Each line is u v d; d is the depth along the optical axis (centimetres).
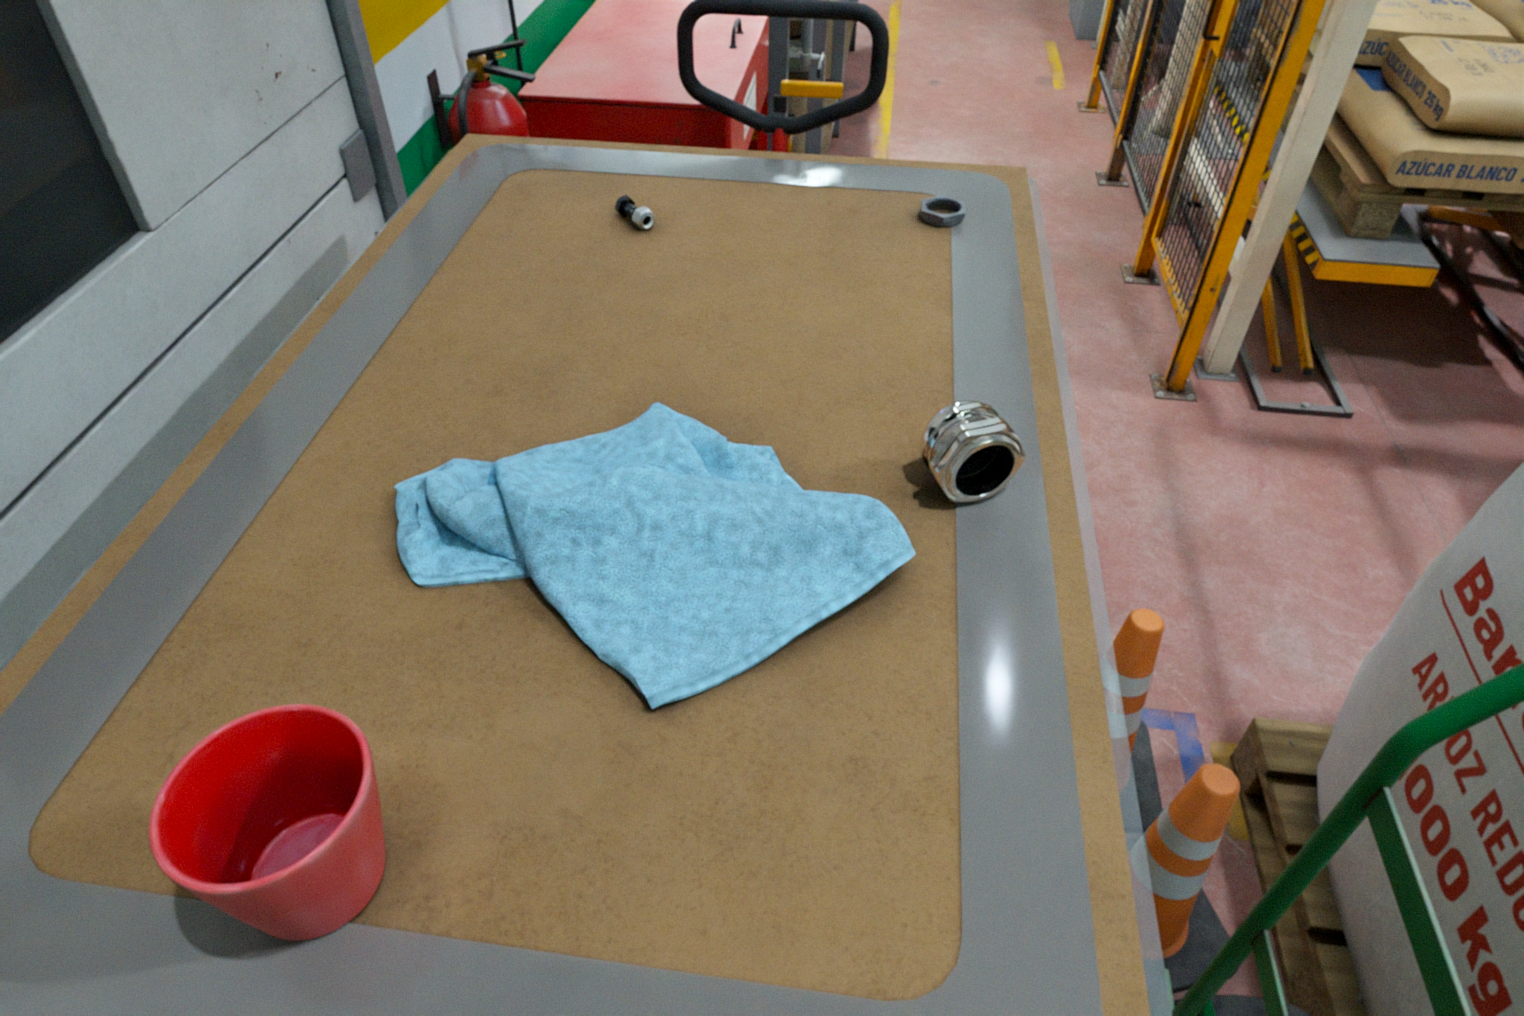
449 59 192.1
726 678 67.2
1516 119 230.6
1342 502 255.0
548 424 88.3
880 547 71.8
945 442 77.3
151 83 106.6
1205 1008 126.0
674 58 234.4
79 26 96.3
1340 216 260.4
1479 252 352.2
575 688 67.1
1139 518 250.5
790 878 57.3
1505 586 123.7
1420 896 81.8
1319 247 251.2
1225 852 184.2
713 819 60.0
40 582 98.2
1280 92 229.7
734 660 68.0
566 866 57.8
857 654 69.3
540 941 54.6
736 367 94.8
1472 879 122.2
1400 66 254.7
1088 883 57.1
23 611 96.5
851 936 54.8
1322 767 169.5
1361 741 153.1
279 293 133.6
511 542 75.1
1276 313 321.7
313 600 72.9
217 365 122.2
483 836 59.2
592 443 81.9
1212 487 259.2
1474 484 260.3
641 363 95.2
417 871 57.5
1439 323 317.7
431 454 85.2
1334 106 240.3
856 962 53.8
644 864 57.9
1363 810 91.9
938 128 431.2
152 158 107.8
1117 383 293.0
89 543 104.2
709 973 53.3
